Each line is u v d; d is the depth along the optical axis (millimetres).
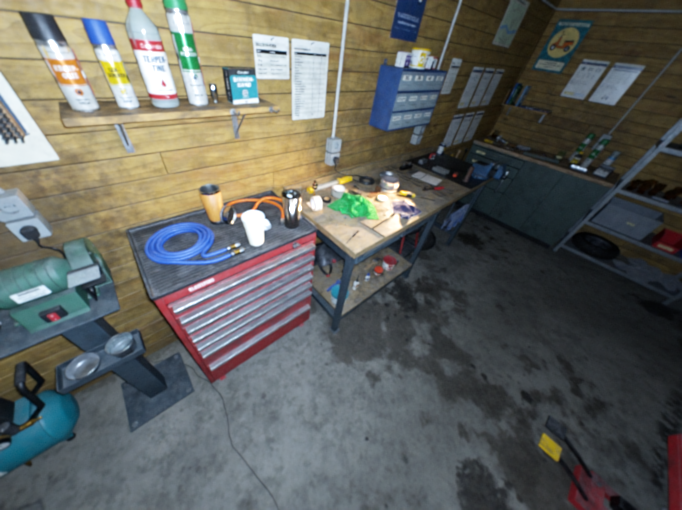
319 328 1784
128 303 1225
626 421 1512
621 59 2246
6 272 673
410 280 2249
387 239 1301
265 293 1093
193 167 1057
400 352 1706
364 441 1304
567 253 2838
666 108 2166
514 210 2919
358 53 1263
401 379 1567
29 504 1026
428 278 2292
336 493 1143
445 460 1277
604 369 1765
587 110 2518
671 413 1576
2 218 732
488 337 1870
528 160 2637
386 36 1315
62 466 1120
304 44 1058
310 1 985
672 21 1991
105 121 658
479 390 1564
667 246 2207
